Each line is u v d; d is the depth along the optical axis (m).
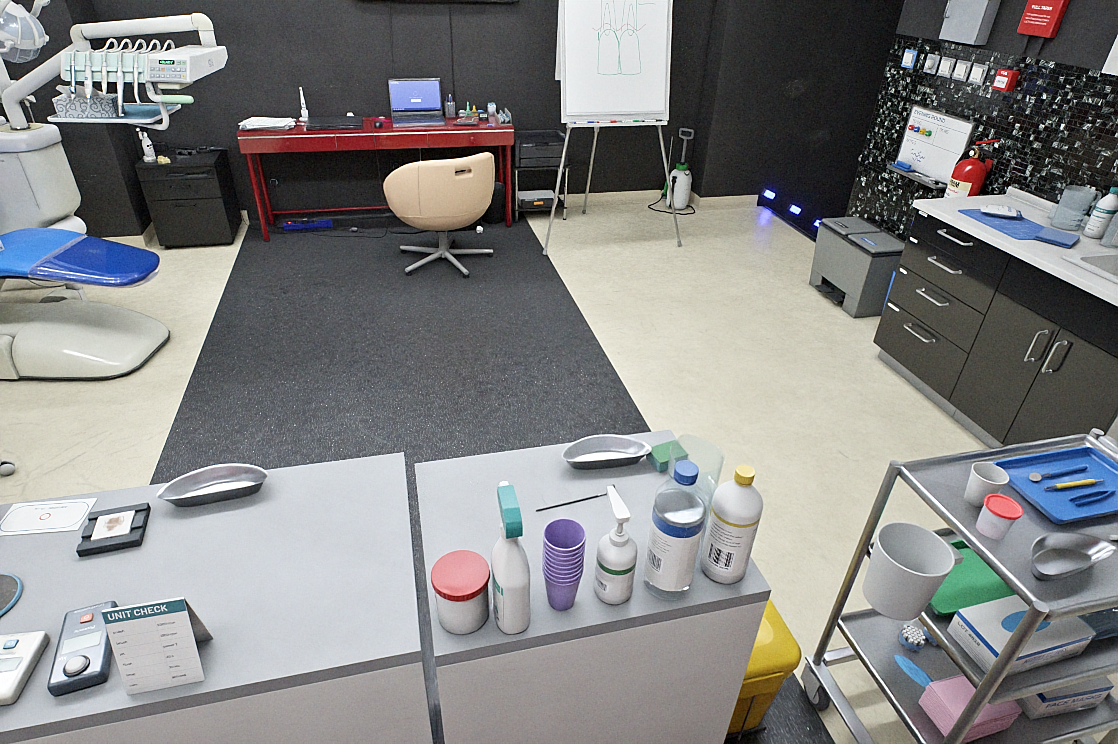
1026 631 1.193
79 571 1.158
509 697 1.176
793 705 1.916
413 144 4.529
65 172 3.444
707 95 5.166
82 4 3.911
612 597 1.143
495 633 1.102
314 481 1.366
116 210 4.321
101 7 4.070
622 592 1.138
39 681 0.988
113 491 1.325
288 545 1.222
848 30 5.017
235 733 1.049
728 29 4.800
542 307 3.957
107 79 2.794
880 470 2.800
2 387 3.110
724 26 4.809
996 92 3.214
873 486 2.715
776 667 1.638
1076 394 2.472
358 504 1.315
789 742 1.826
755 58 4.960
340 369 3.326
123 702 0.965
